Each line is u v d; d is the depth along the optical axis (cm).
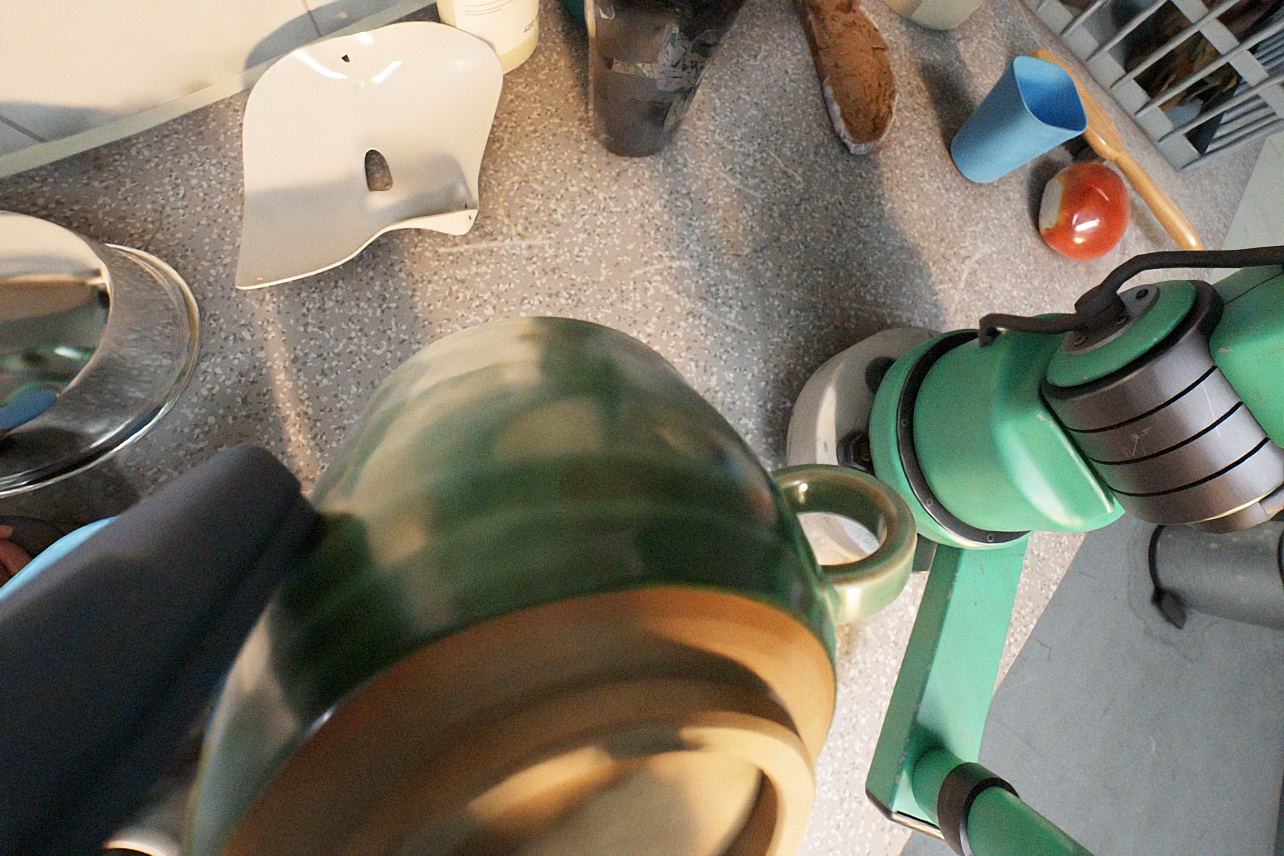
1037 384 21.9
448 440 5.8
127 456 25.2
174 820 16.2
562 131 38.9
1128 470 17.7
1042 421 20.5
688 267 38.0
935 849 104.9
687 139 41.6
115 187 29.1
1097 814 116.5
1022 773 115.1
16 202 27.6
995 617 26.2
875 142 44.4
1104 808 117.4
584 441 6.0
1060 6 58.4
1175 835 120.0
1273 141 93.0
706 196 40.3
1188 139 62.0
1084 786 117.9
